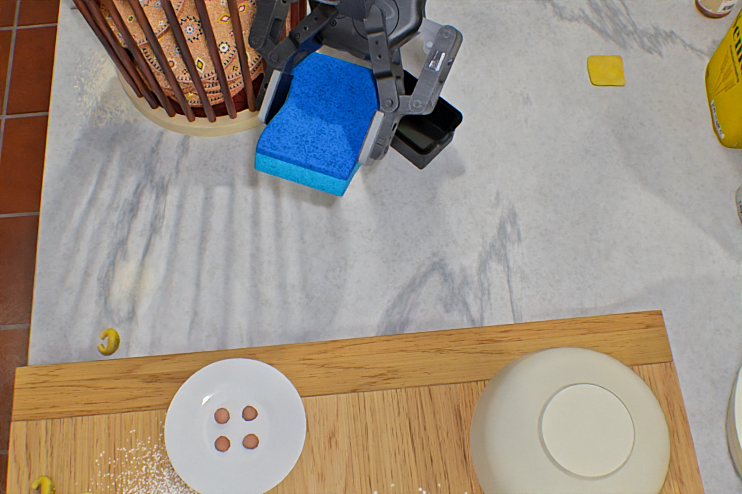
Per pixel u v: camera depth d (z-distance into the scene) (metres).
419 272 0.781
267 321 0.762
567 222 0.801
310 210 0.808
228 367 0.705
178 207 0.809
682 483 0.679
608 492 0.624
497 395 0.673
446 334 0.732
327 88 0.572
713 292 0.772
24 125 1.848
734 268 0.781
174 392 0.712
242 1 0.782
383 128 0.539
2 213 1.760
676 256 0.787
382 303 0.769
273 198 0.813
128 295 0.772
